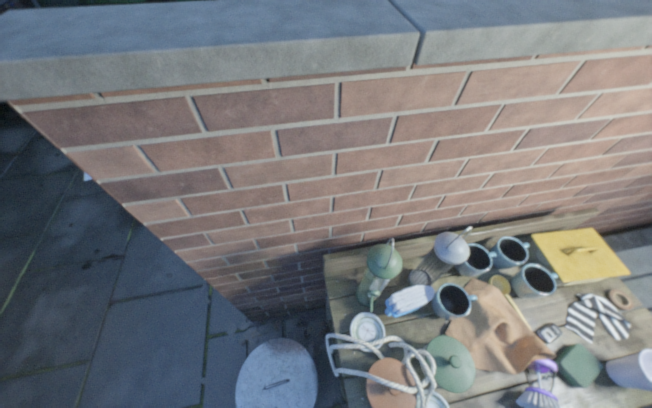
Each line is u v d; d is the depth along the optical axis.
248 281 0.963
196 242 0.677
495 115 0.515
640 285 1.029
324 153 0.509
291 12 0.366
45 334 1.428
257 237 0.716
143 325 1.461
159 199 0.524
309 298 1.310
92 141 0.390
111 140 0.395
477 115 0.501
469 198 0.771
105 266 1.669
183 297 1.557
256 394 0.958
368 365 0.676
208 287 1.595
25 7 3.295
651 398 0.640
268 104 0.397
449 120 0.497
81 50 0.287
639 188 0.967
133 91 0.344
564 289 0.803
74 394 1.270
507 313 0.747
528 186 0.781
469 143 0.565
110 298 1.553
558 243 0.810
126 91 0.342
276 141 0.462
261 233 0.702
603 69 0.469
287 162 0.505
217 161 0.469
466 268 0.761
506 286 0.787
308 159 0.509
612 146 0.693
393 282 0.812
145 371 1.331
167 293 1.573
